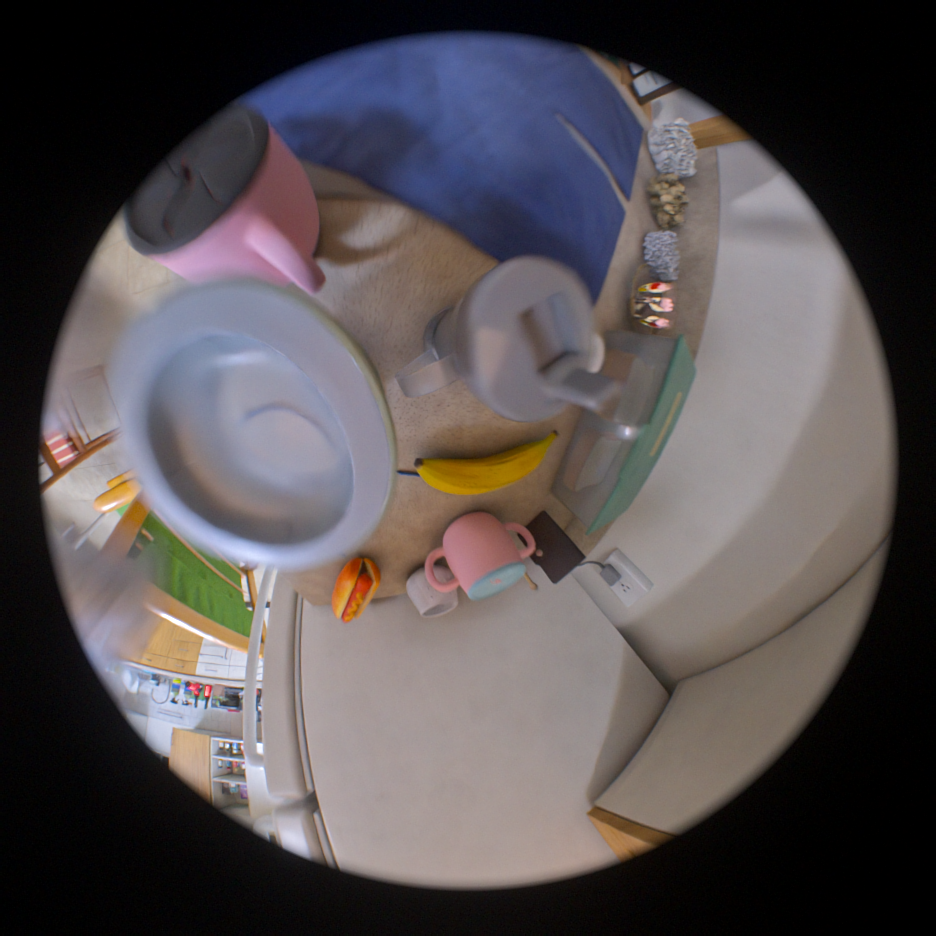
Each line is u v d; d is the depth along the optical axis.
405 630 0.278
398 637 0.263
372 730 0.122
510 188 0.076
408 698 0.177
